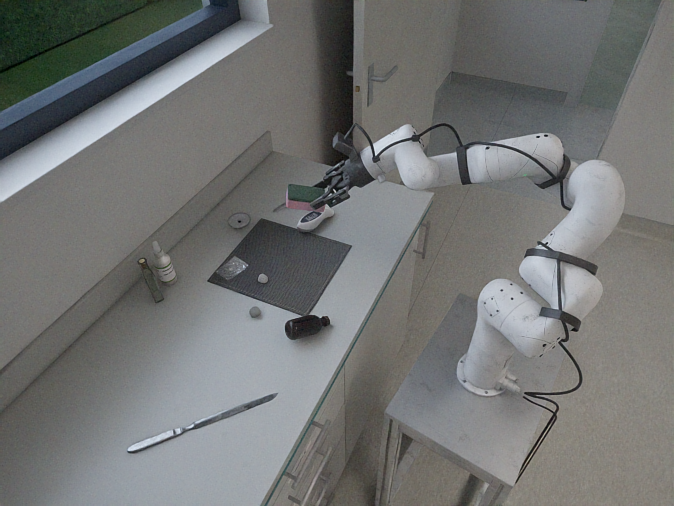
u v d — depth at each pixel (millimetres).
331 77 2010
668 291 2400
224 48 1373
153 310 1217
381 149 1094
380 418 1952
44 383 1074
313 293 1242
